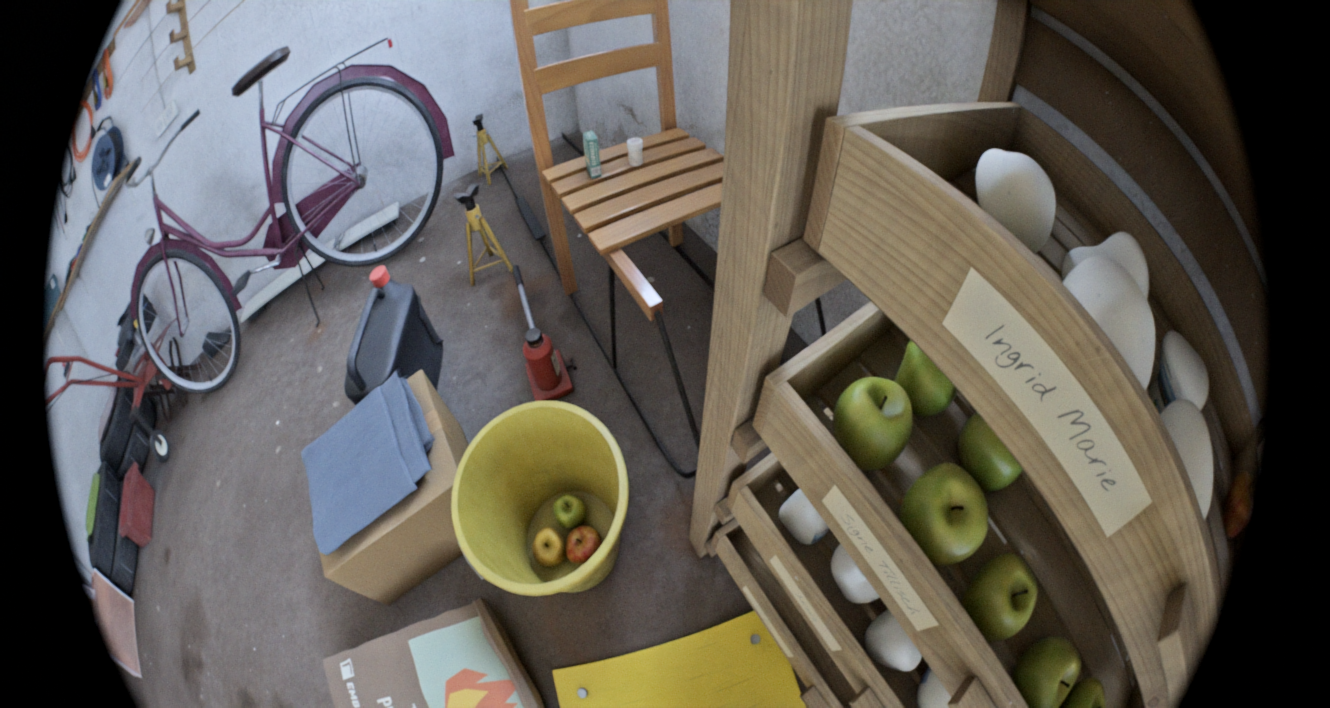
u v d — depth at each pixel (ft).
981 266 0.378
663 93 3.053
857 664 0.955
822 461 0.853
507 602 2.146
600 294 3.846
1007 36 0.874
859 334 1.104
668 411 3.024
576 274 4.049
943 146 0.726
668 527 2.473
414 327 2.902
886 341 1.291
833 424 1.021
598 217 2.387
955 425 1.056
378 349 2.527
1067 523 0.296
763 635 1.961
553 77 2.515
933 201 0.414
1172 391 0.232
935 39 1.309
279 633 1.608
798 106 0.523
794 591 1.231
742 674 1.823
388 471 1.825
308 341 3.666
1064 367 0.289
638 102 4.339
